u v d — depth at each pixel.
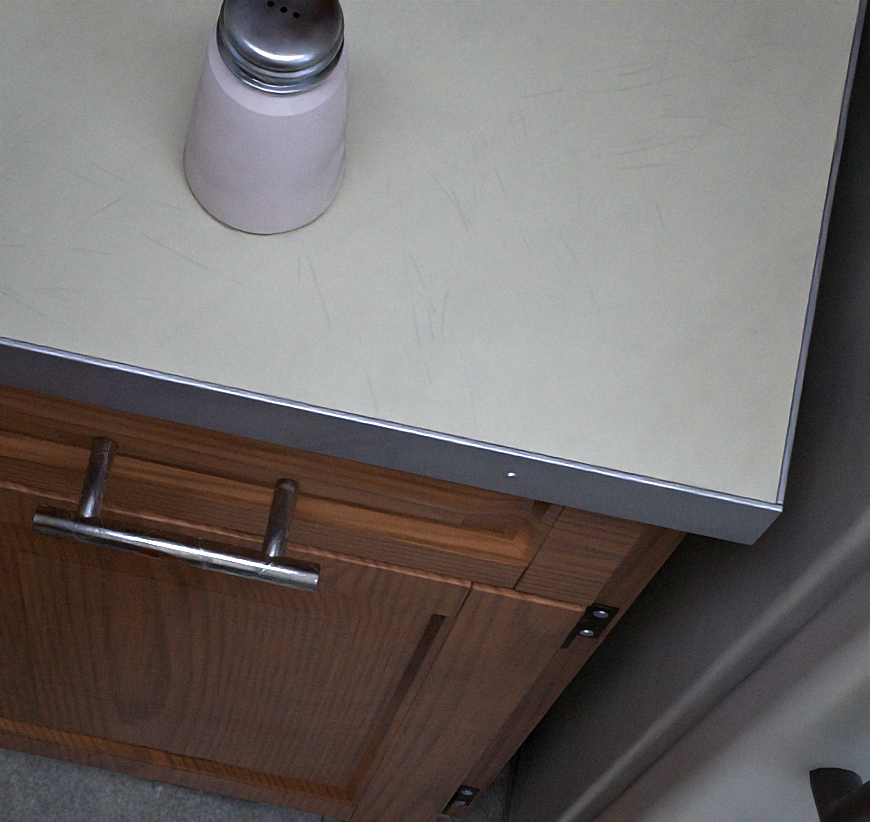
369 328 0.829
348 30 0.861
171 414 0.848
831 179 0.859
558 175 0.852
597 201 0.850
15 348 0.816
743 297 0.844
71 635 1.267
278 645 1.204
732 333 0.840
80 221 0.831
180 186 0.838
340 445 0.844
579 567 0.987
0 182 0.832
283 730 1.382
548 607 1.048
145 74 0.849
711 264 0.847
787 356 0.839
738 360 0.837
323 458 0.936
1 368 0.837
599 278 0.841
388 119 0.852
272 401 0.817
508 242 0.842
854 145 1.003
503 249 0.842
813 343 0.992
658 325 0.838
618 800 1.220
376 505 0.966
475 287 0.837
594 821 1.284
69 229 0.830
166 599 1.163
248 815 1.698
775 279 0.847
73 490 1.023
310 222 0.838
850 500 0.866
